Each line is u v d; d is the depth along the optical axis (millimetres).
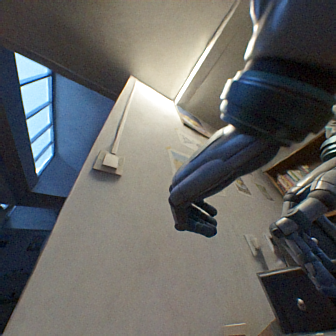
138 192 391
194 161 107
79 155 2928
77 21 967
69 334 163
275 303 248
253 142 71
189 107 1671
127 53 1170
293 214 115
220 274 358
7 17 887
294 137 63
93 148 403
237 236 521
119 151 462
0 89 1207
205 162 95
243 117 69
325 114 53
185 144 856
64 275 196
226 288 339
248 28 1144
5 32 940
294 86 52
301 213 114
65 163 3251
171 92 1498
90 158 372
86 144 2660
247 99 63
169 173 545
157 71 1318
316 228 290
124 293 222
